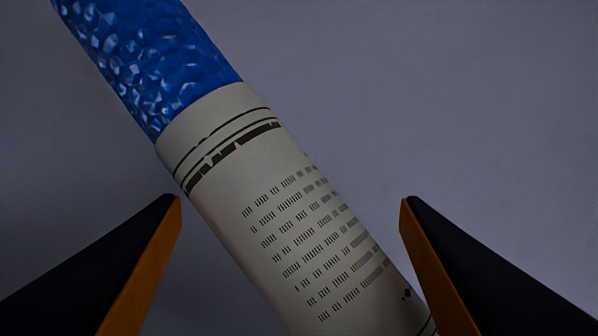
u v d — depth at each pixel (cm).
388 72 24.1
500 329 7.8
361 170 22.9
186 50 12.0
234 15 24.4
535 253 22.4
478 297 8.6
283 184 11.2
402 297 11.1
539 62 24.5
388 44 24.4
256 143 11.4
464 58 24.4
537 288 8.8
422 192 22.8
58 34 23.9
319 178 11.9
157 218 11.6
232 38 24.1
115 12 12.0
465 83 24.1
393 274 11.4
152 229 11.1
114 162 22.6
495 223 22.6
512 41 24.7
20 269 21.4
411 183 22.9
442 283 9.4
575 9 25.2
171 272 21.6
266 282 11.2
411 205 12.5
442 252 10.2
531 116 23.8
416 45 24.4
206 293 21.5
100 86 23.4
